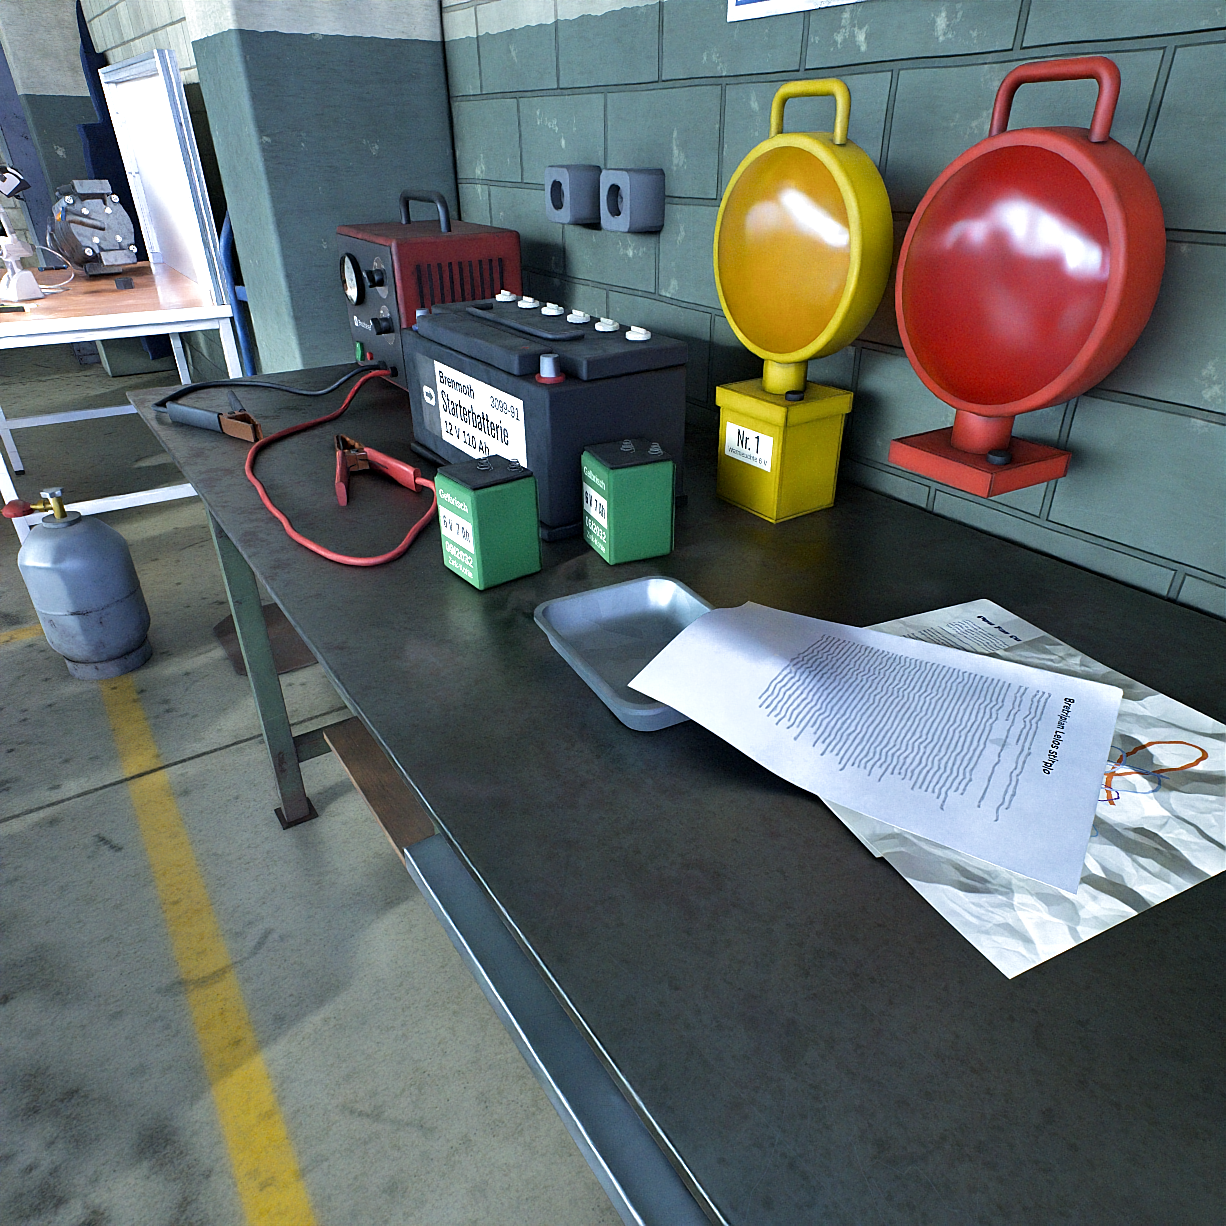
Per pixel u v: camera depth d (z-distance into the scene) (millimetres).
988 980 416
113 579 2141
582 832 504
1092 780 539
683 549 845
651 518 805
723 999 407
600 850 491
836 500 953
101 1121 1241
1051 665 654
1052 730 583
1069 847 490
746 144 1018
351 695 631
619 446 812
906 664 657
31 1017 1386
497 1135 1210
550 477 834
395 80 1506
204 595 2629
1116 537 785
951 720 593
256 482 998
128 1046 1338
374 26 1459
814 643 674
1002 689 626
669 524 816
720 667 591
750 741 551
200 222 2548
